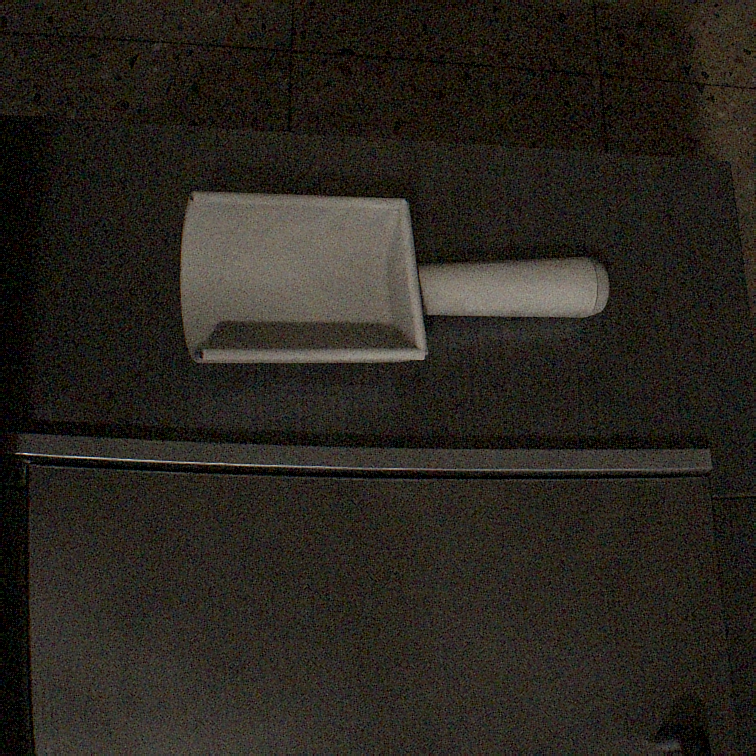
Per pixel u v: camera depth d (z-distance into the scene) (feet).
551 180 2.201
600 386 2.080
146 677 1.619
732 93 6.107
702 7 6.254
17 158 1.888
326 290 1.966
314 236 1.948
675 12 6.188
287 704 1.675
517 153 2.200
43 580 1.621
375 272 2.008
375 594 1.786
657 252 2.214
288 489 1.805
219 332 1.847
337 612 1.756
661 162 2.288
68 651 1.593
